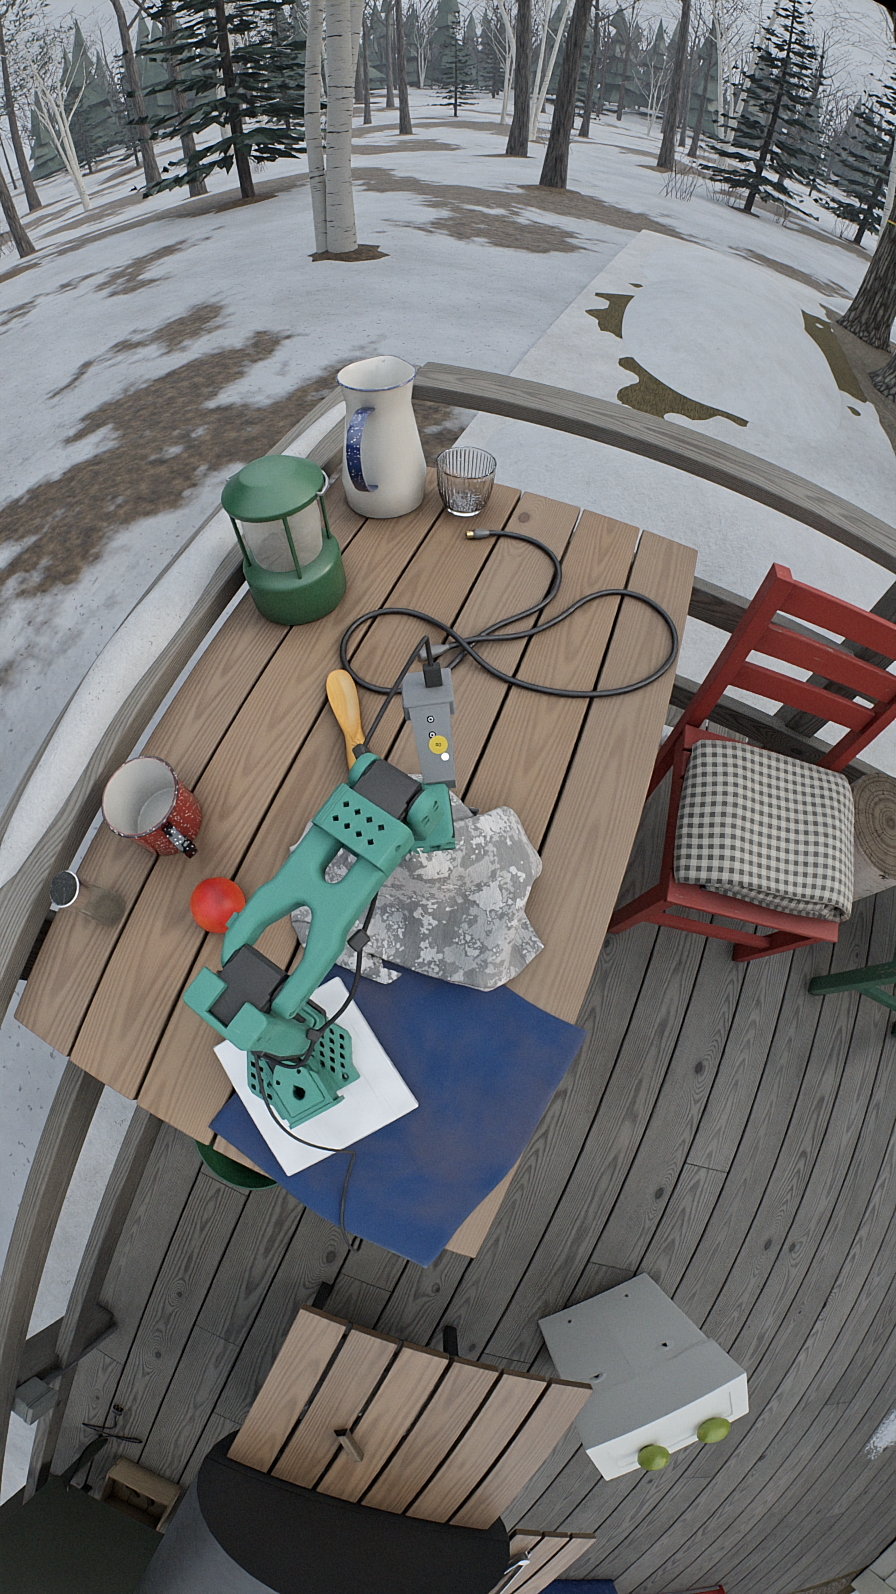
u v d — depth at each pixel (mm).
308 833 330
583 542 753
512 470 1980
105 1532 436
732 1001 1371
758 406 2329
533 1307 1106
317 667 677
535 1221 1193
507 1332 1080
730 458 796
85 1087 742
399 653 683
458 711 655
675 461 812
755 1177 1201
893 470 2320
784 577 773
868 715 962
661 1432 569
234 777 629
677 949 1423
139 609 640
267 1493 358
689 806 1052
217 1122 503
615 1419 606
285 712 656
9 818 571
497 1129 504
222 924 537
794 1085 1283
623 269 3336
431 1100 515
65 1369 748
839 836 957
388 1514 371
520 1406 455
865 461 2312
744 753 1042
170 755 639
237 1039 289
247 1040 289
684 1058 1326
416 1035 536
